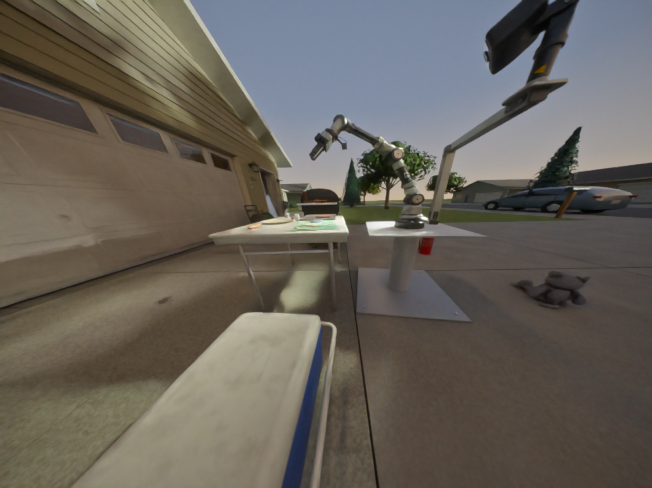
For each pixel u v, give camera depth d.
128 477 0.211
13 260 0.992
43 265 1.091
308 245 2.248
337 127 0.619
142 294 1.086
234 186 3.091
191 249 2.170
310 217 1.228
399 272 0.973
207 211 2.447
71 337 0.738
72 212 1.218
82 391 0.520
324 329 0.753
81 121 2.107
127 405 0.481
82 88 1.229
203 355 0.379
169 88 1.820
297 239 0.630
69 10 1.150
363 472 0.353
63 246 1.171
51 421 0.448
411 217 0.813
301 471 0.339
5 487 0.344
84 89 1.239
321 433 0.292
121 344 0.695
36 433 0.425
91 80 1.252
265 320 0.491
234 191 3.089
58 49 1.108
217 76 2.379
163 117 1.760
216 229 2.612
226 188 2.872
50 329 0.789
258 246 2.251
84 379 0.556
